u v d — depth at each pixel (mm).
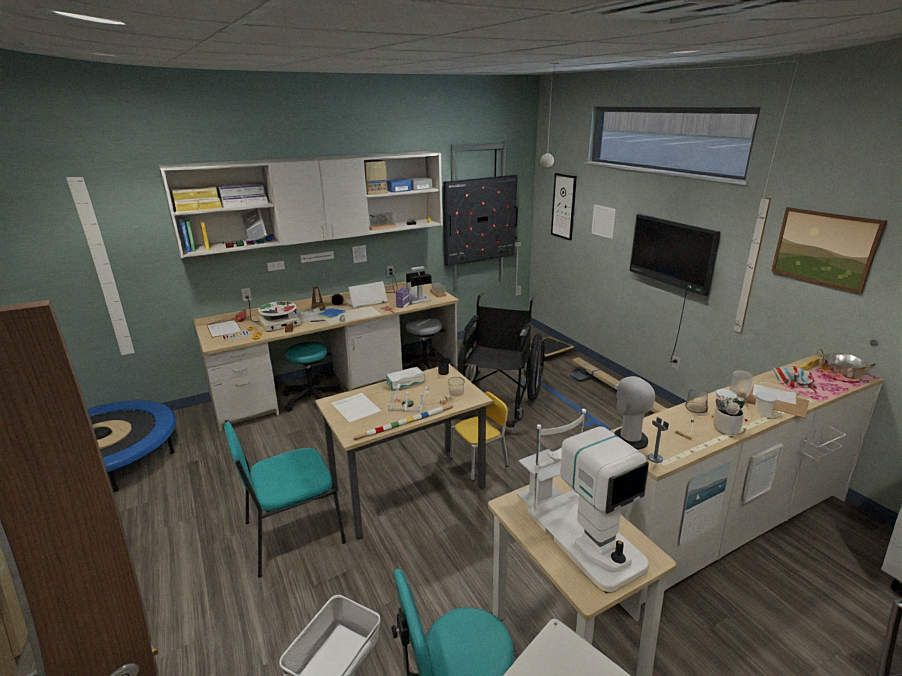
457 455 4151
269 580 3126
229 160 4365
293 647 2627
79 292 4174
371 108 4778
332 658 2701
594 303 5447
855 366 3428
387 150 4973
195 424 4598
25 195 3856
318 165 4421
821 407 3113
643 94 4452
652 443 2754
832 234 3435
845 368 3303
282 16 1322
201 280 4559
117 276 4256
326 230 4630
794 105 3495
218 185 4372
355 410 3424
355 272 5213
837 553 3322
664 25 1589
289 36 1770
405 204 5221
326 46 2127
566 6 1192
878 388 3391
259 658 2716
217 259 4565
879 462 3513
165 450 4272
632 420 2683
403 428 3235
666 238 4434
